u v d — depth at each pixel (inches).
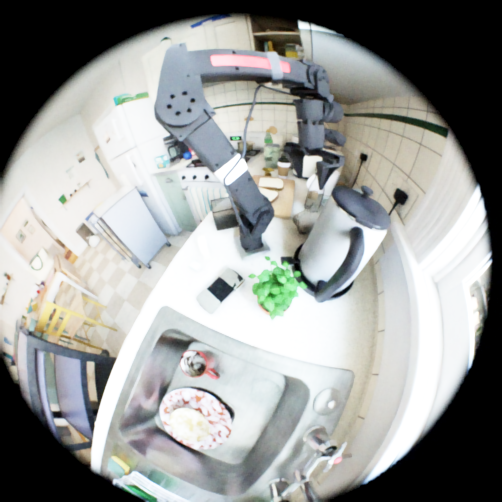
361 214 5.95
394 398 2.99
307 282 12.40
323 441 3.65
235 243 16.50
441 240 3.06
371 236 6.16
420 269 5.40
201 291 13.95
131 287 56.89
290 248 15.80
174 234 68.36
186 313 12.80
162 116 3.46
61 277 32.67
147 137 32.91
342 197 6.82
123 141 27.89
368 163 14.49
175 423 9.58
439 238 3.25
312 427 5.73
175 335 13.57
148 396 10.17
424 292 4.47
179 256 16.73
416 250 5.93
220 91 26.29
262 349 10.43
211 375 12.24
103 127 21.72
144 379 9.84
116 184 90.38
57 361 13.63
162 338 12.09
